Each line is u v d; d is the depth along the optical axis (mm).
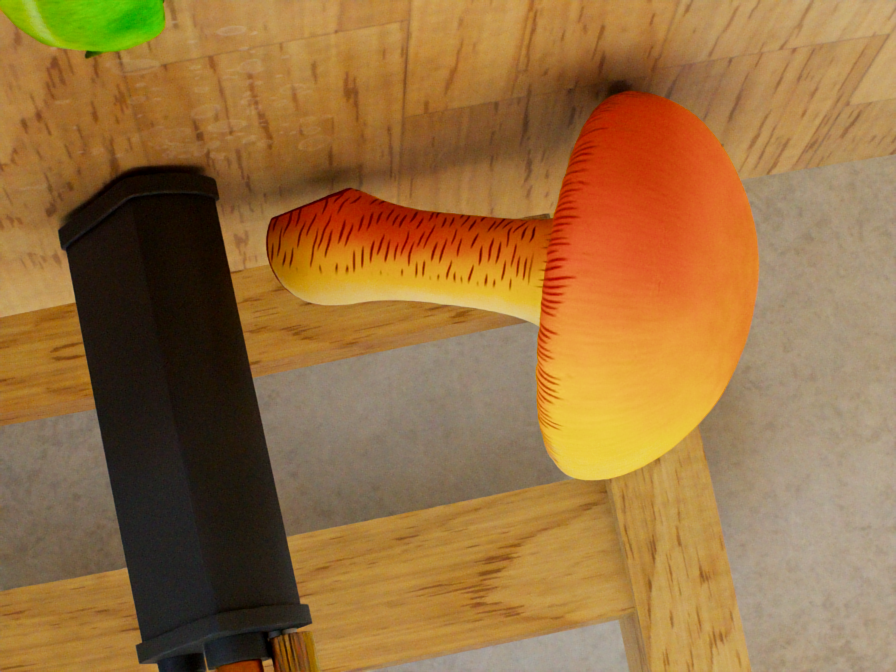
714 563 683
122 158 327
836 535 798
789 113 367
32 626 688
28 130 306
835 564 796
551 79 328
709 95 350
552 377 319
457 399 809
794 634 791
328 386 810
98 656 687
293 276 353
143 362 331
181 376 326
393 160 354
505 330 814
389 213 350
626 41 317
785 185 824
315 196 365
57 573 798
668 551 682
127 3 244
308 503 802
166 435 327
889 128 386
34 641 687
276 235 353
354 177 359
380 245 347
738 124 368
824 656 790
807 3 313
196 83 301
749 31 321
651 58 326
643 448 333
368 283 351
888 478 802
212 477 324
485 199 386
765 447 805
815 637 791
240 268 400
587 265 310
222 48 290
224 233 376
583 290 311
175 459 325
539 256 338
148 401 331
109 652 688
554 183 384
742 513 800
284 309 695
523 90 331
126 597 692
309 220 349
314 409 809
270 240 354
